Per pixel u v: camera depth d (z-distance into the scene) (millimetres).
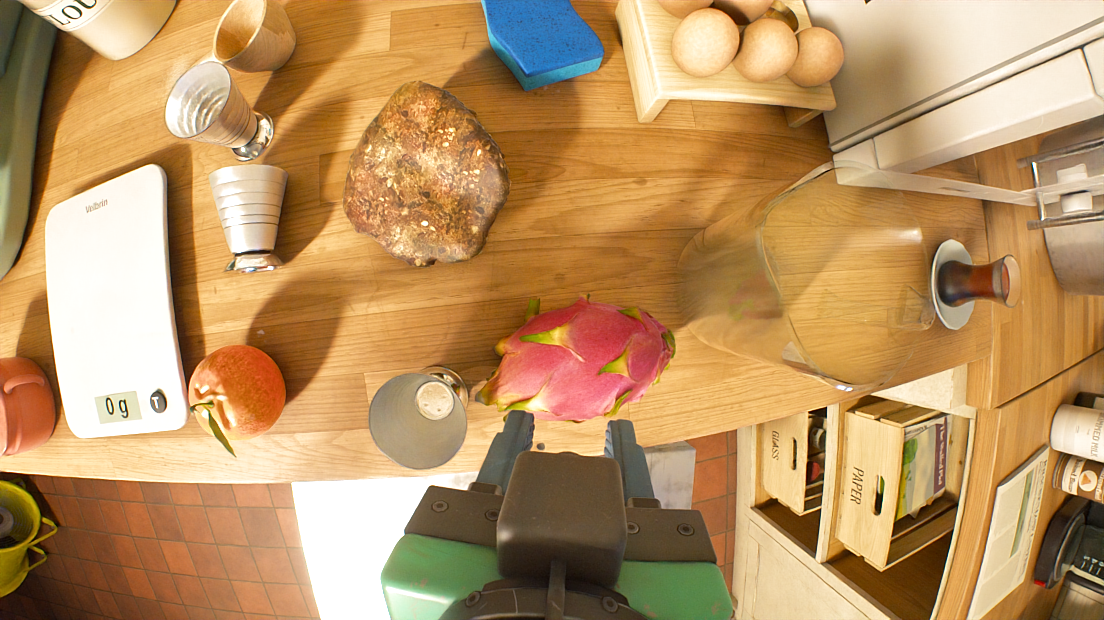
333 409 266
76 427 213
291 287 259
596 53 256
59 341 209
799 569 872
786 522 1026
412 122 215
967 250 347
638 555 83
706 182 297
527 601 62
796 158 308
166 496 1032
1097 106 97
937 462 751
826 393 319
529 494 78
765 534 1043
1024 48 118
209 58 212
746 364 306
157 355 227
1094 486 335
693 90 240
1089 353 427
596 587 69
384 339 269
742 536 1262
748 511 1143
